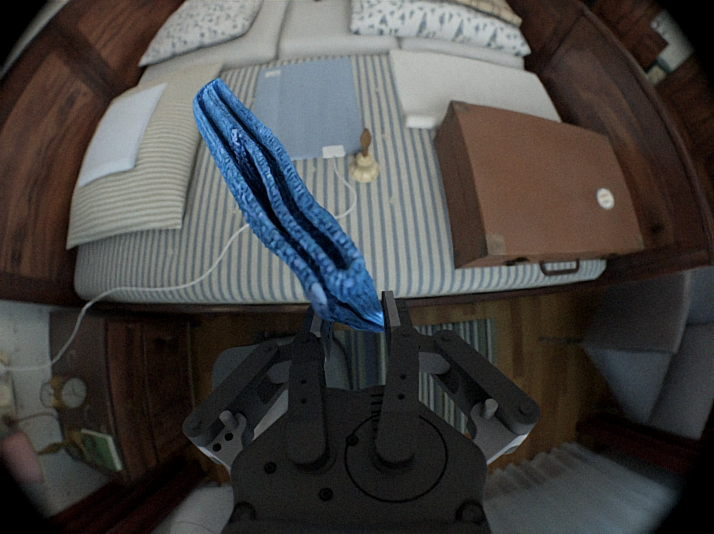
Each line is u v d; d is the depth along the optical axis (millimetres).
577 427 905
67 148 517
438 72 712
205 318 1066
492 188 448
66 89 429
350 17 713
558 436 933
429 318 1071
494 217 437
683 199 303
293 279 586
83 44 416
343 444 68
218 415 77
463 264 537
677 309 384
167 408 701
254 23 806
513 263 487
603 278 637
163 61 774
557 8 501
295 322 1067
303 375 89
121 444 439
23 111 283
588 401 963
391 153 648
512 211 440
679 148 277
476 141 470
